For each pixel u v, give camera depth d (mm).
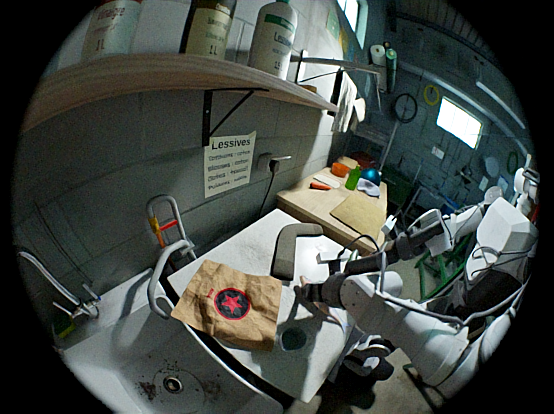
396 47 1634
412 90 1948
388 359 657
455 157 1820
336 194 1012
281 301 421
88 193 184
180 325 448
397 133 2582
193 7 89
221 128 425
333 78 787
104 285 252
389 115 2537
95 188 198
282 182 898
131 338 246
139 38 116
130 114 206
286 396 496
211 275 437
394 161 2853
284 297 434
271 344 295
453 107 1485
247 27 268
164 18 118
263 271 504
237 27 251
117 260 290
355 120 1144
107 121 170
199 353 396
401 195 2439
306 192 959
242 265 509
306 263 559
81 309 127
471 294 145
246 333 306
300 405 428
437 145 2052
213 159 457
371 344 440
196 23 111
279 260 528
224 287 414
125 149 233
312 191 984
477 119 1096
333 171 1318
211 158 449
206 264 474
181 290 379
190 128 347
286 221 747
